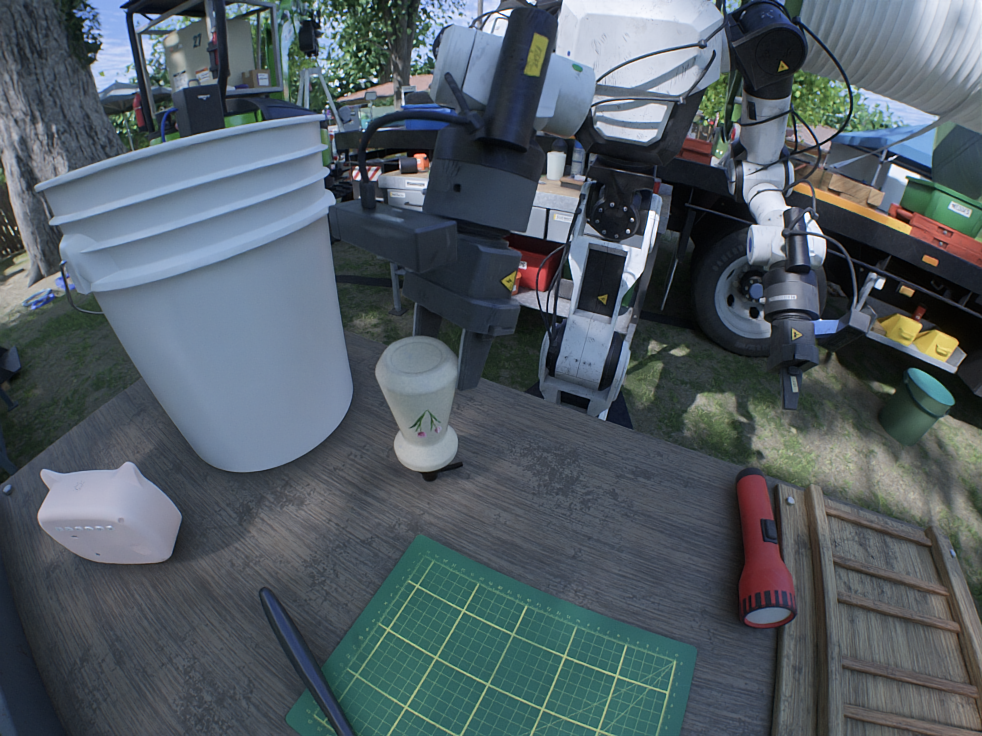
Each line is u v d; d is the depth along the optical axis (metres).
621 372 0.785
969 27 0.741
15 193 2.475
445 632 0.287
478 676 0.257
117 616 0.243
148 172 0.187
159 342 0.269
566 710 0.233
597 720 0.225
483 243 0.274
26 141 2.331
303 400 0.399
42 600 0.227
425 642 0.279
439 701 0.239
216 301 0.273
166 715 0.190
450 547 0.357
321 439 0.450
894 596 0.254
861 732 0.166
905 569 0.274
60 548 0.278
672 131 0.523
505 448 0.462
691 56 0.403
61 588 0.244
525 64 0.189
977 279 0.959
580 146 1.603
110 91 3.797
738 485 0.391
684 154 1.549
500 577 0.330
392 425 0.486
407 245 0.200
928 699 0.166
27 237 2.756
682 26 0.375
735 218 1.523
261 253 0.285
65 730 0.150
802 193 1.286
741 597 0.280
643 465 0.442
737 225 1.684
